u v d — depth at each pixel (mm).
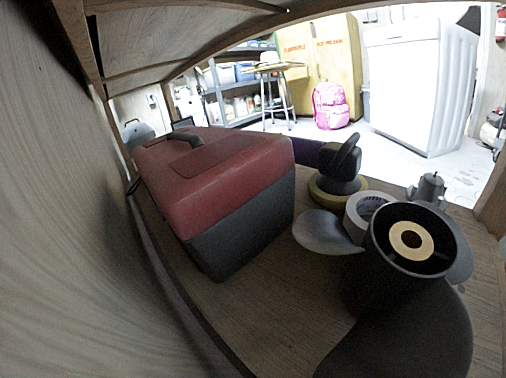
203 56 617
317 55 1472
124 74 515
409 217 154
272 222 283
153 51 419
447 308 69
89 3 106
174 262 298
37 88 116
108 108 861
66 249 94
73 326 52
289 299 209
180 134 318
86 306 76
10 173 56
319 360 127
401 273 94
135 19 204
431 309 79
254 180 224
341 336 144
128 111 1443
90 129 449
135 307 149
